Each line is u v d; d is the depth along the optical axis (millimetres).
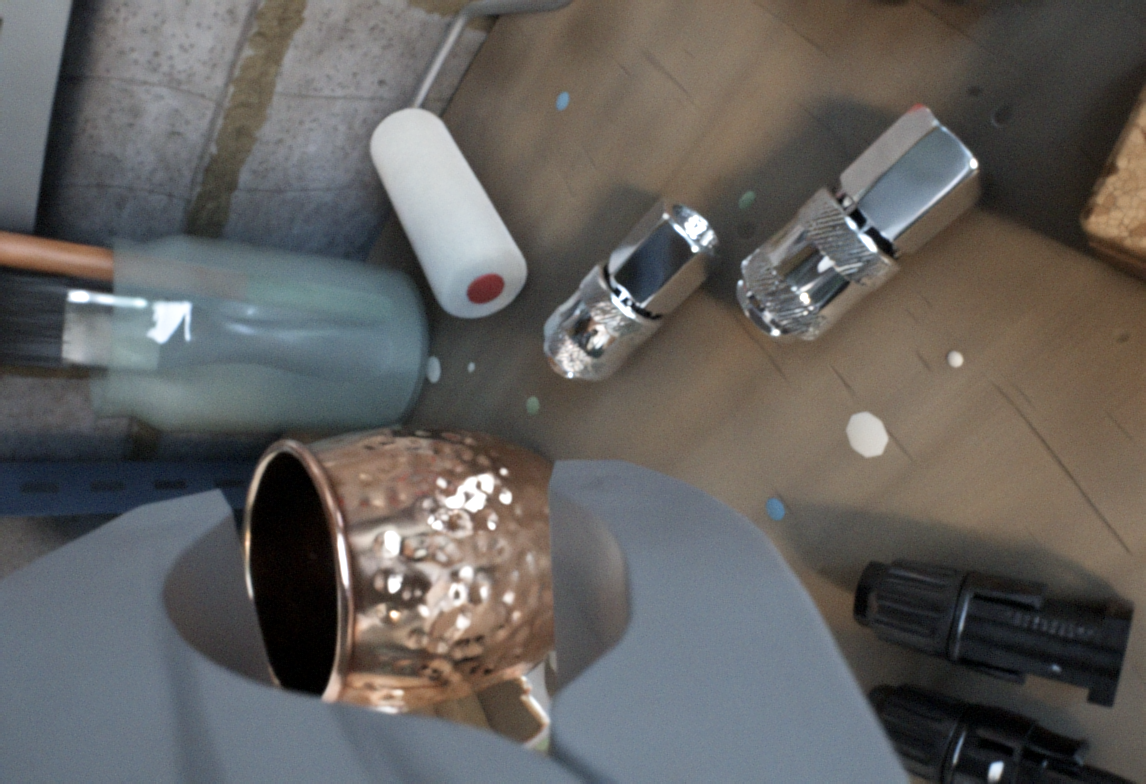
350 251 366
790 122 185
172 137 271
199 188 295
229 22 246
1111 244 110
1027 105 141
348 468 187
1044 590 128
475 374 287
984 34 147
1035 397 140
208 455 441
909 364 161
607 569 82
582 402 241
